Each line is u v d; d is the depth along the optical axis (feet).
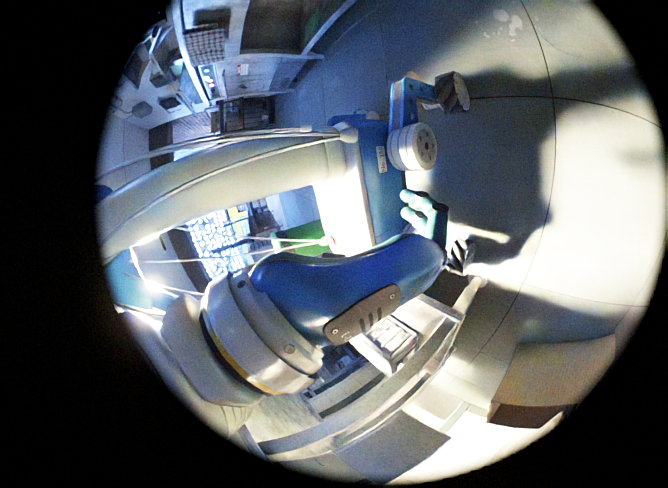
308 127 1.318
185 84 1.789
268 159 0.744
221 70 1.727
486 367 1.736
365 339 1.616
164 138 3.973
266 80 2.993
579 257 0.794
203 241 15.921
